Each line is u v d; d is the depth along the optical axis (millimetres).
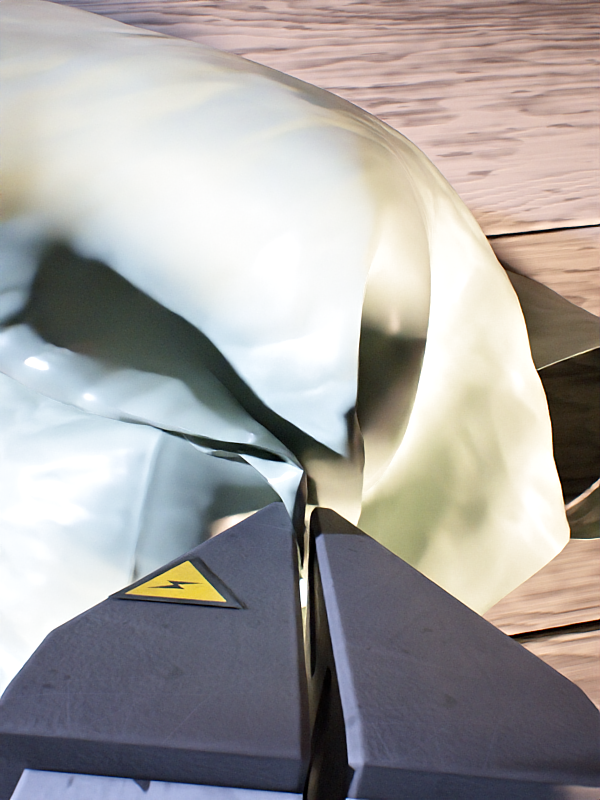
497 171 236
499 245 227
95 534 99
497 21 258
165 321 102
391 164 98
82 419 116
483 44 254
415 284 97
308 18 252
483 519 157
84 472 102
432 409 166
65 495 102
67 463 105
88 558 99
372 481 132
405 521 174
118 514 99
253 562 75
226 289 97
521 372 154
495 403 155
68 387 89
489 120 243
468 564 158
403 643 59
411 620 65
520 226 230
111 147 97
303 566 93
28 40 110
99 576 98
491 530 156
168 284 99
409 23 255
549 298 214
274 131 93
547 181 237
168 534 99
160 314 101
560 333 194
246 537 83
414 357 105
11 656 100
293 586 69
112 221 97
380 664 55
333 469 105
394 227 89
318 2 255
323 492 107
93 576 98
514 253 227
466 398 159
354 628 61
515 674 56
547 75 252
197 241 95
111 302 99
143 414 88
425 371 162
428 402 165
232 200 93
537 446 153
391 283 95
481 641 62
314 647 77
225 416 94
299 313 92
